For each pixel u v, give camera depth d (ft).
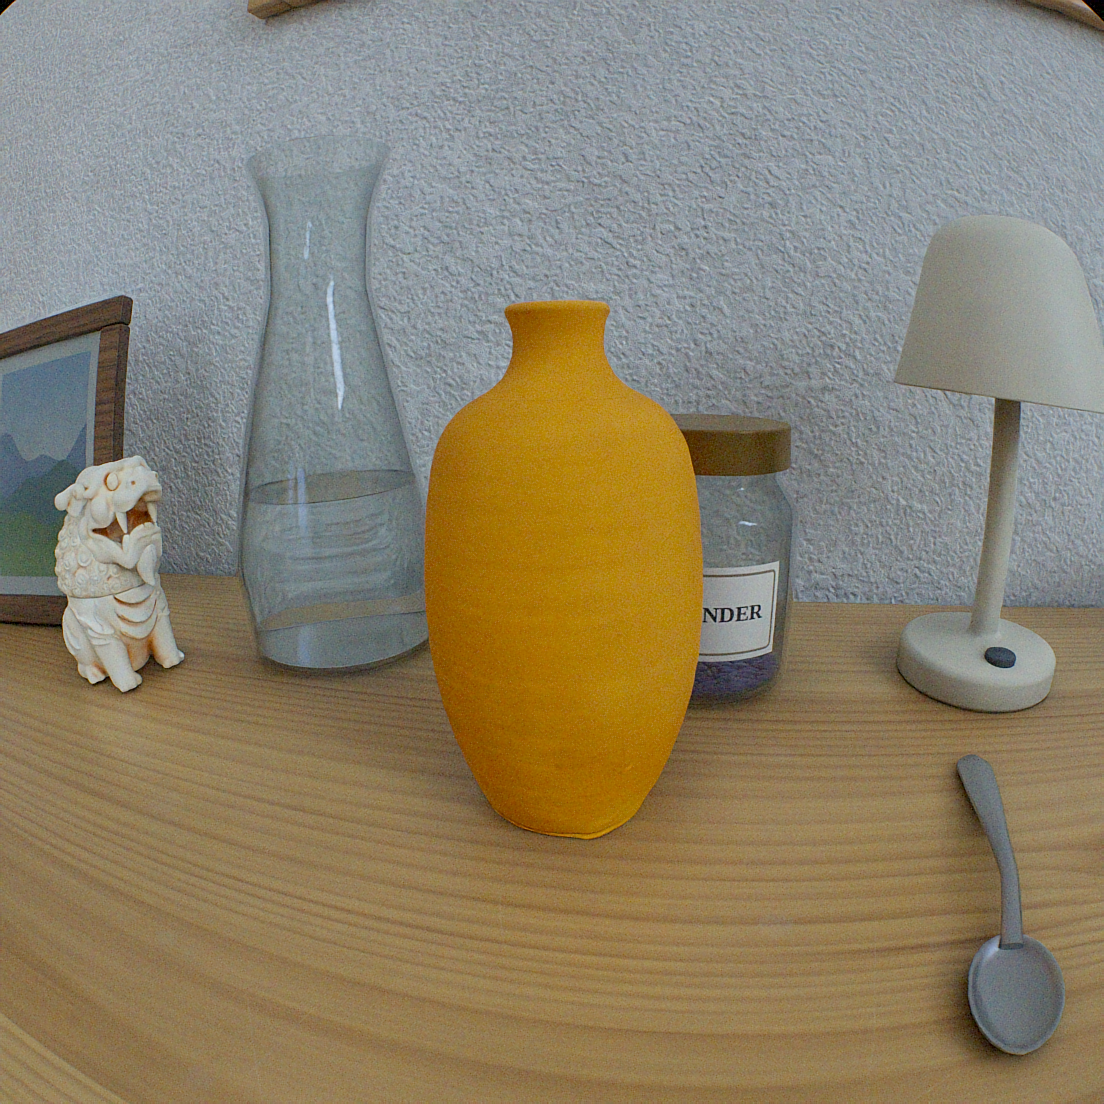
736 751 0.769
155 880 0.536
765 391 1.177
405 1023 0.416
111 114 1.232
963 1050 0.327
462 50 1.077
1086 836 0.510
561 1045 0.399
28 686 0.902
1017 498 1.120
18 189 1.345
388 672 0.998
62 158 1.292
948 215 0.998
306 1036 0.392
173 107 1.205
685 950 0.485
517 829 0.651
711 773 0.730
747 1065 0.365
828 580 1.251
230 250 1.290
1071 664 0.877
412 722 0.858
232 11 1.104
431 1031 0.410
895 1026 0.370
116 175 1.282
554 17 1.024
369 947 0.491
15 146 1.305
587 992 0.449
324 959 0.473
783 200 1.065
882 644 1.021
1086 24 0.728
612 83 1.054
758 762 0.743
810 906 0.515
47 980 0.378
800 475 1.207
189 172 1.250
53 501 1.142
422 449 1.337
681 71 1.021
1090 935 0.386
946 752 0.712
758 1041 0.385
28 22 1.160
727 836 0.623
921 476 1.156
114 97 1.216
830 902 0.515
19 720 0.795
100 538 0.841
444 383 1.290
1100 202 0.887
